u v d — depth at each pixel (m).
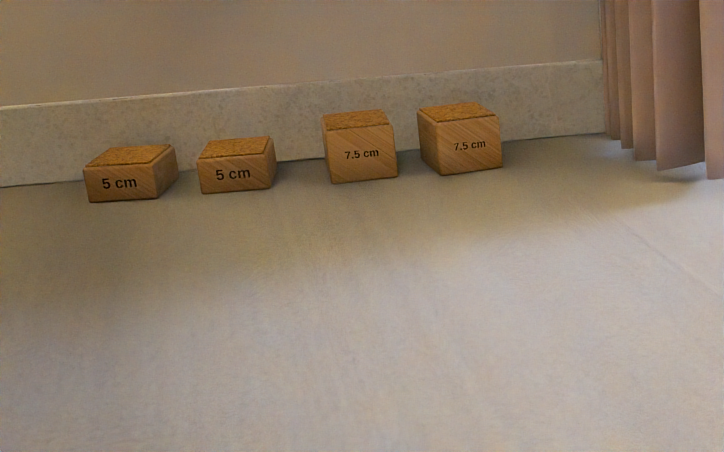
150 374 1.009
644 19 1.495
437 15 1.714
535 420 0.894
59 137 1.644
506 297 1.149
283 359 1.027
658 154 1.501
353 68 1.713
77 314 1.157
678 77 1.482
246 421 0.915
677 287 1.154
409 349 1.036
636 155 1.557
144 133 1.666
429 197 1.507
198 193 1.576
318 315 1.125
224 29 1.657
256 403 0.945
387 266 1.254
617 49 1.581
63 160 1.655
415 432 0.884
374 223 1.407
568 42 1.768
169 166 1.612
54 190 1.626
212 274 1.254
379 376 0.984
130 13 1.624
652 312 1.094
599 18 1.767
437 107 1.666
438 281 1.202
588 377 0.964
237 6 1.651
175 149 1.682
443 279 1.207
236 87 1.686
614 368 0.979
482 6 1.723
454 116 1.602
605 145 1.735
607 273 1.202
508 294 1.157
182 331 1.101
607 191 1.496
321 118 1.648
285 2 1.663
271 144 1.636
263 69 1.686
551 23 1.753
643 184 1.520
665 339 1.032
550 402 0.923
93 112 1.643
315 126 1.714
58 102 1.633
